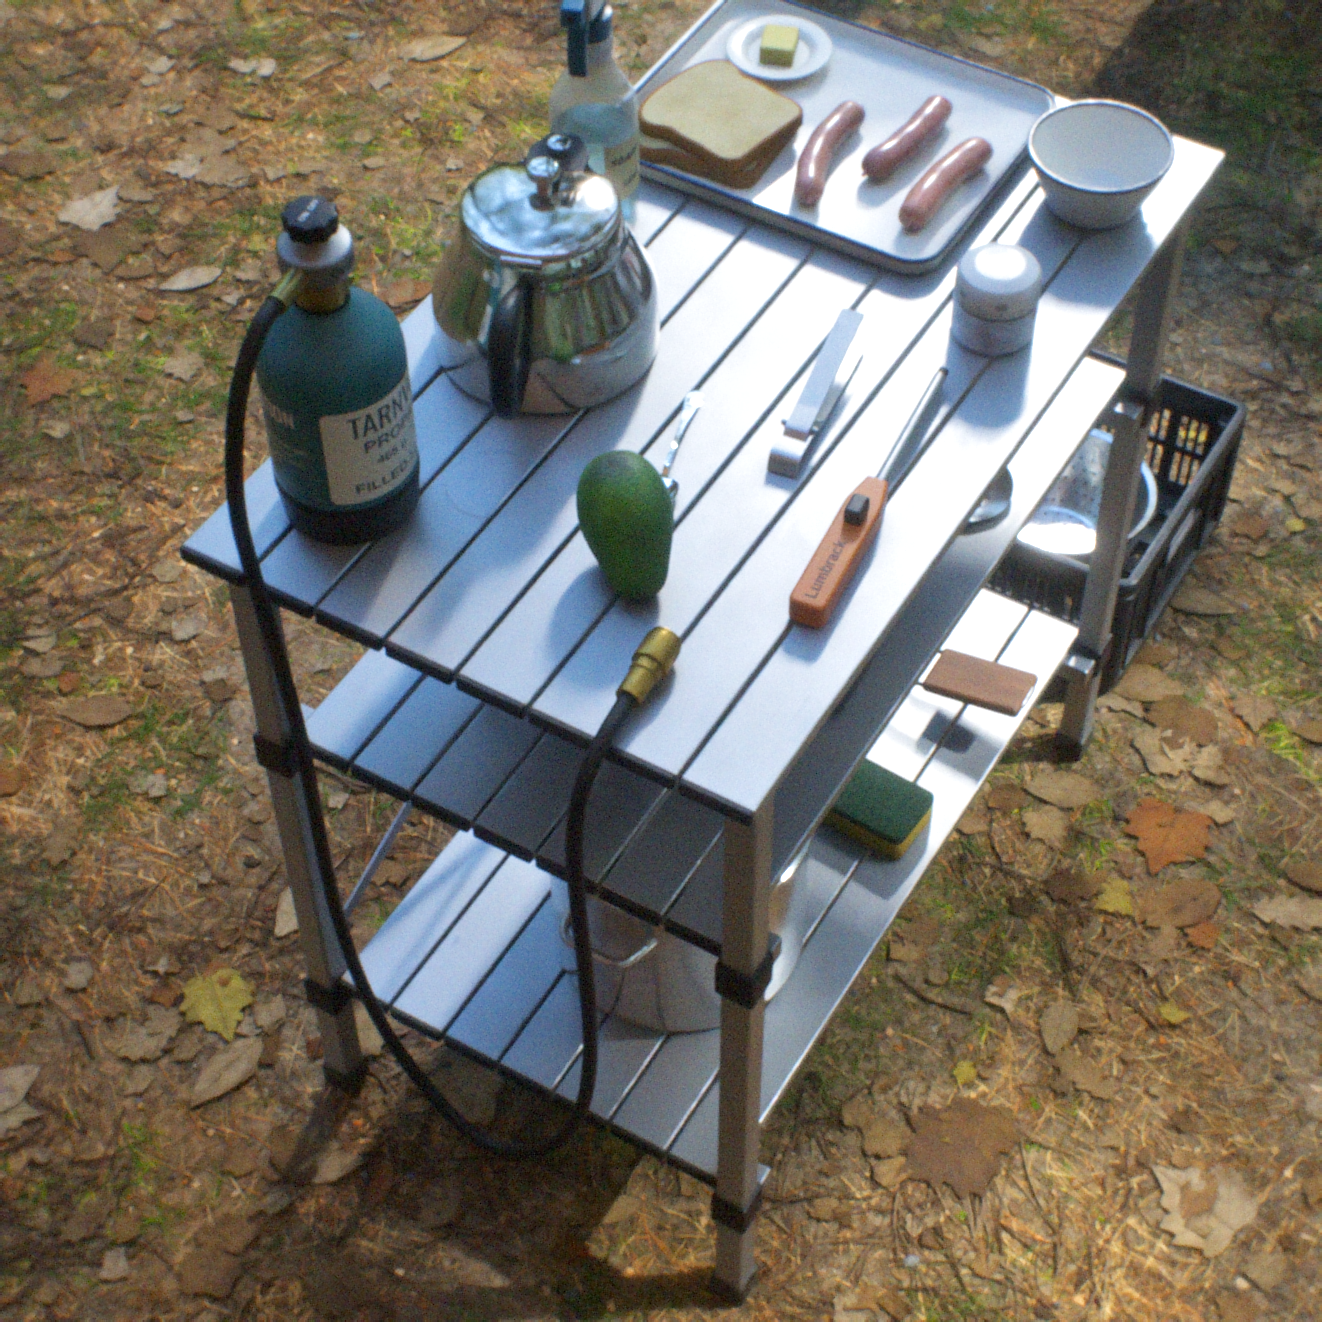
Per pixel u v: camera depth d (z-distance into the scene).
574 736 1.593
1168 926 2.357
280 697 1.836
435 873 2.197
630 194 1.886
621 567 1.640
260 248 3.000
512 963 2.135
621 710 1.583
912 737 2.293
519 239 1.708
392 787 1.843
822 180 1.914
